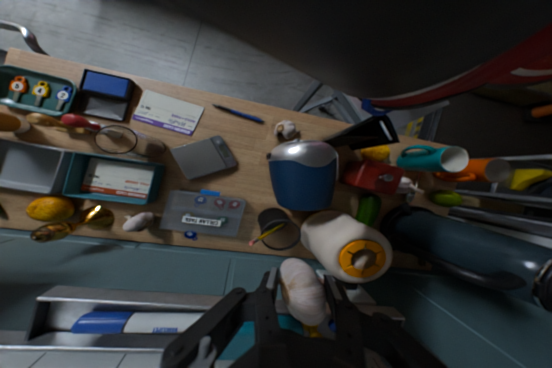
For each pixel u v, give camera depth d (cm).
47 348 13.6
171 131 33.6
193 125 33.9
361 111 58.5
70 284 21.4
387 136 28.0
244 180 35.9
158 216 34.0
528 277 20.6
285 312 16.6
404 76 5.2
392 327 8.1
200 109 34.0
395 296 30.4
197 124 34.2
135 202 30.5
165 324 14.8
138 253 30.4
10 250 25.7
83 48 106.7
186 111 33.6
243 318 9.8
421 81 6.0
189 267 28.8
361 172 32.2
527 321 29.6
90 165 31.1
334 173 25.4
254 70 121.1
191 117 33.8
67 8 104.7
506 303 34.3
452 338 23.0
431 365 6.3
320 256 26.3
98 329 13.8
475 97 146.8
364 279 25.2
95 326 13.9
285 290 12.7
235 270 30.1
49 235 23.8
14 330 14.5
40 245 28.0
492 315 29.6
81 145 31.7
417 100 12.0
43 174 30.5
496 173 34.9
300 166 23.5
